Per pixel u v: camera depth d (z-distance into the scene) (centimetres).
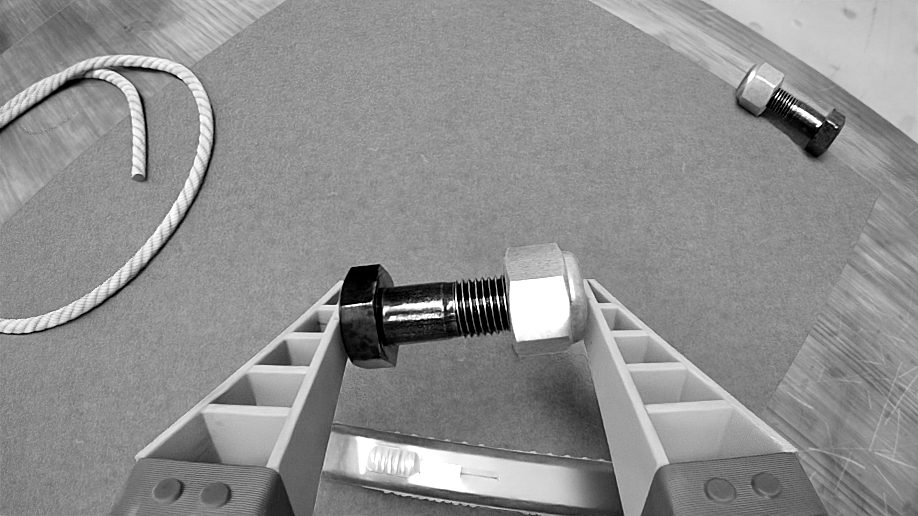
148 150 25.2
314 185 24.0
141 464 7.3
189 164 24.8
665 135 25.0
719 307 21.2
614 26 28.3
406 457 15.6
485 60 27.2
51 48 29.9
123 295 21.8
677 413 8.6
